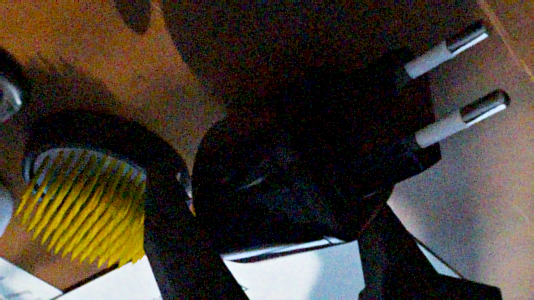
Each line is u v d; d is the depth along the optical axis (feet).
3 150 0.649
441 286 0.413
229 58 0.471
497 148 0.501
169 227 0.403
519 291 0.701
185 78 0.500
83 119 0.552
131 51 0.484
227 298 0.370
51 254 0.865
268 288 0.810
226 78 0.490
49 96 0.554
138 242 0.600
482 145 0.501
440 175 0.546
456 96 0.460
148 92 0.523
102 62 0.502
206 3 0.429
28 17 0.474
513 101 0.454
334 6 0.411
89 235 0.594
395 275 0.424
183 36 0.460
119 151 0.545
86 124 0.549
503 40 0.409
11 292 1.027
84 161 0.574
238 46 0.458
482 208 0.576
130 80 0.514
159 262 0.393
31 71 0.529
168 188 0.431
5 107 0.540
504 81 0.439
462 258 0.662
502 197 0.556
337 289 0.774
